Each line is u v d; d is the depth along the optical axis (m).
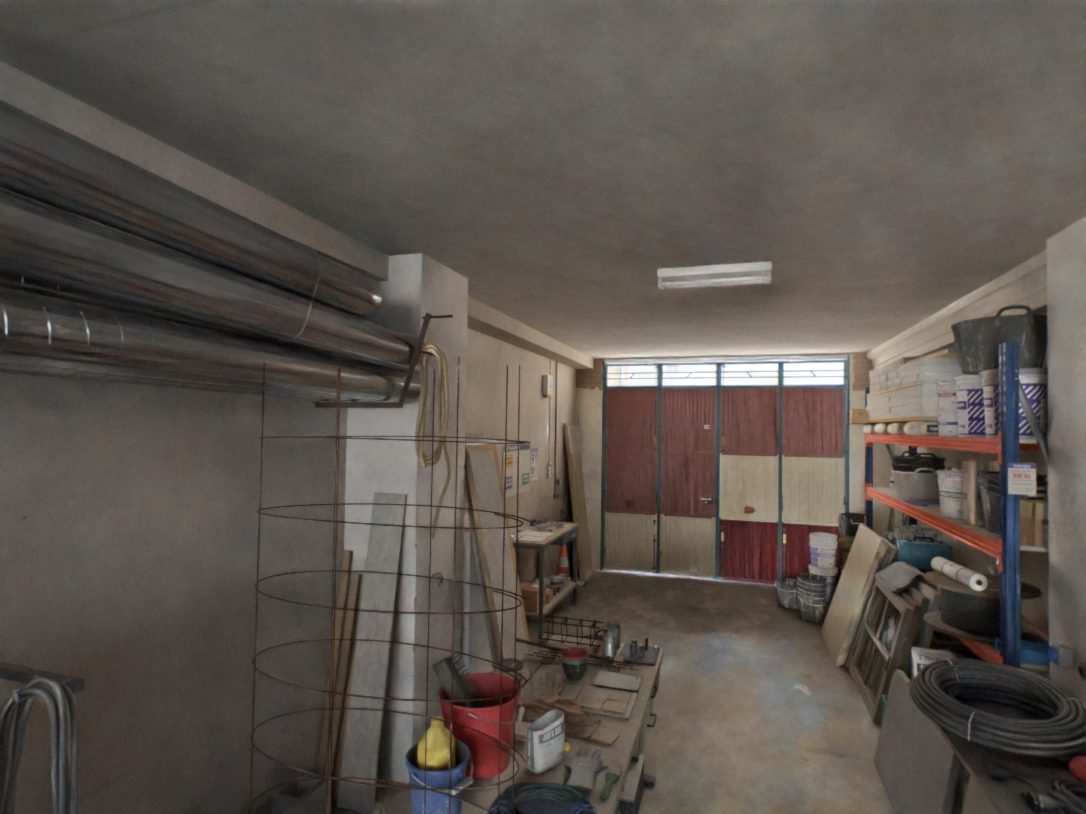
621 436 7.968
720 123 1.814
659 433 7.803
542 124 1.837
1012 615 2.869
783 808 3.020
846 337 5.917
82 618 1.995
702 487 7.623
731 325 5.336
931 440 4.017
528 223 2.735
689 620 5.959
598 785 2.038
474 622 3.857
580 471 7.880
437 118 1.810
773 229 2.765
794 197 2.381
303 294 2.198
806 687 4.447
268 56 1.516
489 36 1.425
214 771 2.508
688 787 3.185
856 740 3.696
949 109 1.715
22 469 1.823
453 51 1.485
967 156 2.005
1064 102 1.670
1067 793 1.713
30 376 1.842
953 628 3.370
